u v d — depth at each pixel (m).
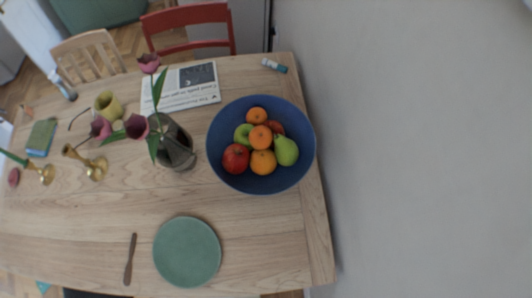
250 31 1.470
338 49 0.506
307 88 0.827
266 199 0.657
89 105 0.760
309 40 0.717
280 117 0.713
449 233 0.222
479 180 0.178
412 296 0.286
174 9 0.800
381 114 0.370
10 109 1.622
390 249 0.363
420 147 0.277
